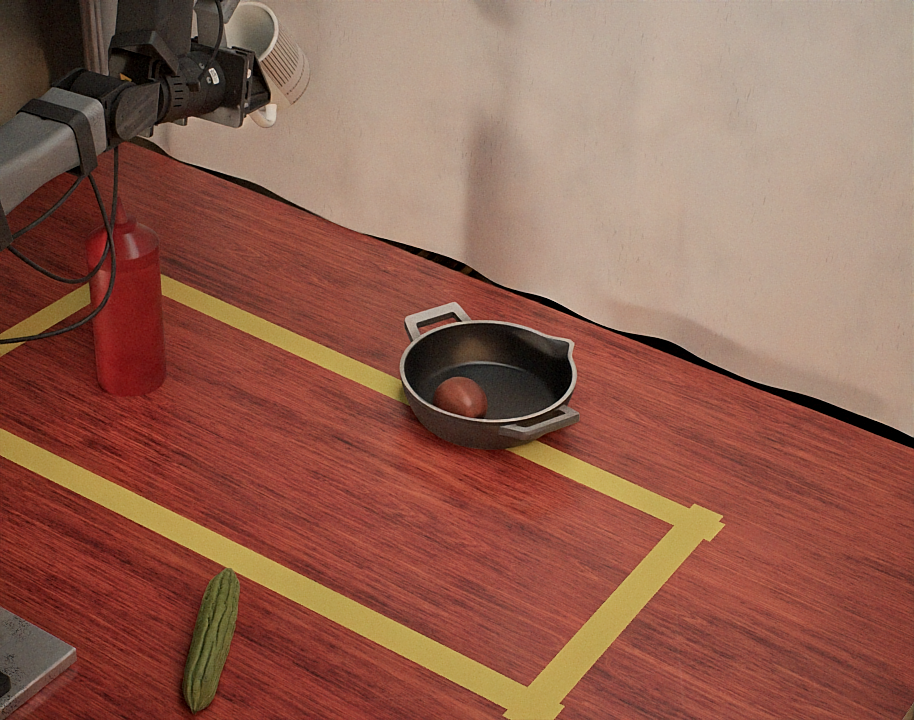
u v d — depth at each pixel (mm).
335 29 2238
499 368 2110
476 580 1815
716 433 2036
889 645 1764
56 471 1935
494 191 2217
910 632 1780
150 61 1702
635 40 2003
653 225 2110
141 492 1911
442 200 2291
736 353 2121
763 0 1899
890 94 1867
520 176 2179
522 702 1679
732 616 1787
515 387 2080
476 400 1961
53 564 1813
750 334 2096
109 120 1654
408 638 1743
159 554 1831
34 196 2416
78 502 1894
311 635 1742
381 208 2339
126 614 1757
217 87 1797
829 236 1985
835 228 1977
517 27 2080
